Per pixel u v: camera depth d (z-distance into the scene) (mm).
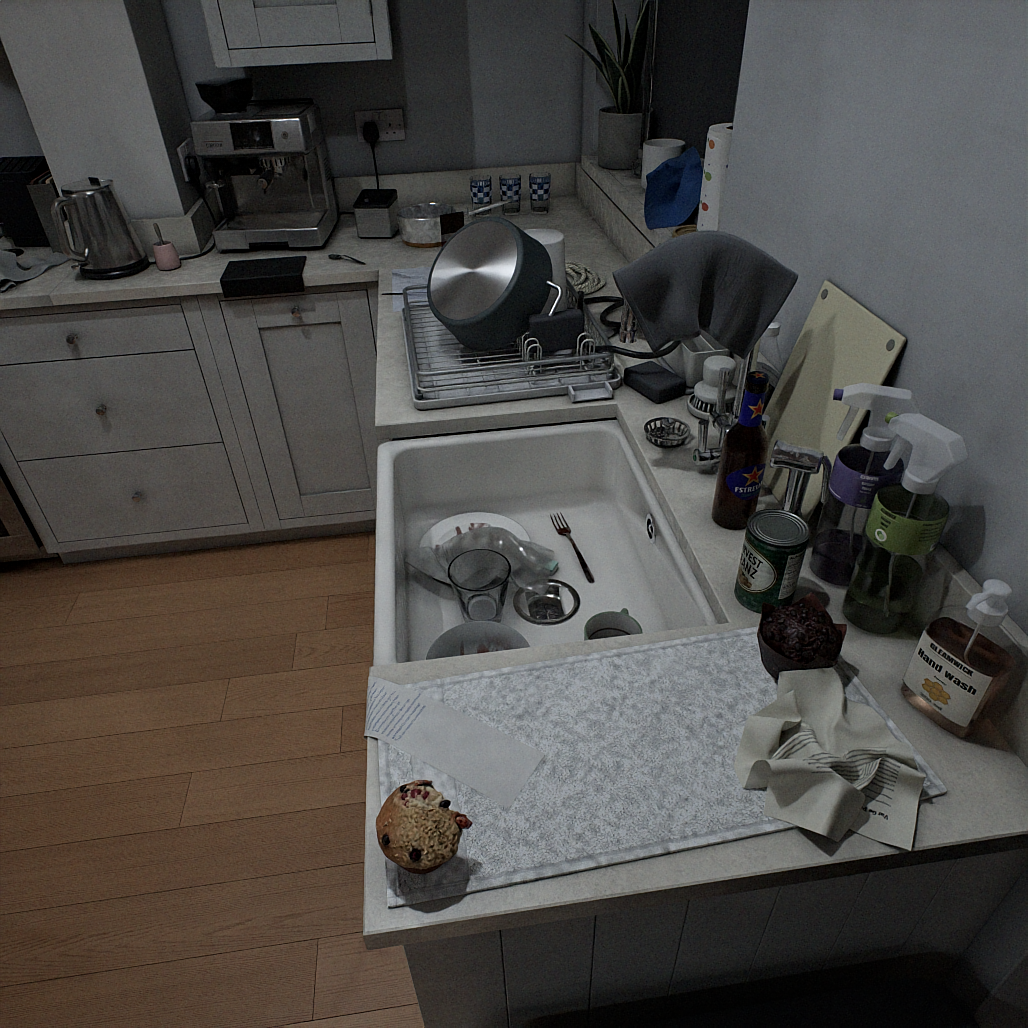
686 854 685
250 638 2201
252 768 1845
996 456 768
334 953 1497
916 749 765
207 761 1866
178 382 2128
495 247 1394
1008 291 730
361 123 2324
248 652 2155
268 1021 1404
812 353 1060
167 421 2194
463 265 1429
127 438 2209
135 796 1793
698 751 767
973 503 809
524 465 1390
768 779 711
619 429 1355
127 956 1504
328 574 2417
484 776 750
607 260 1989
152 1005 1432
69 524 2356
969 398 798
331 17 1875
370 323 2100
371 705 829
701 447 1144
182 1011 1422
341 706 1990
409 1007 1416
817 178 1050
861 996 803
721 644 883
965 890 800
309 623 2242
